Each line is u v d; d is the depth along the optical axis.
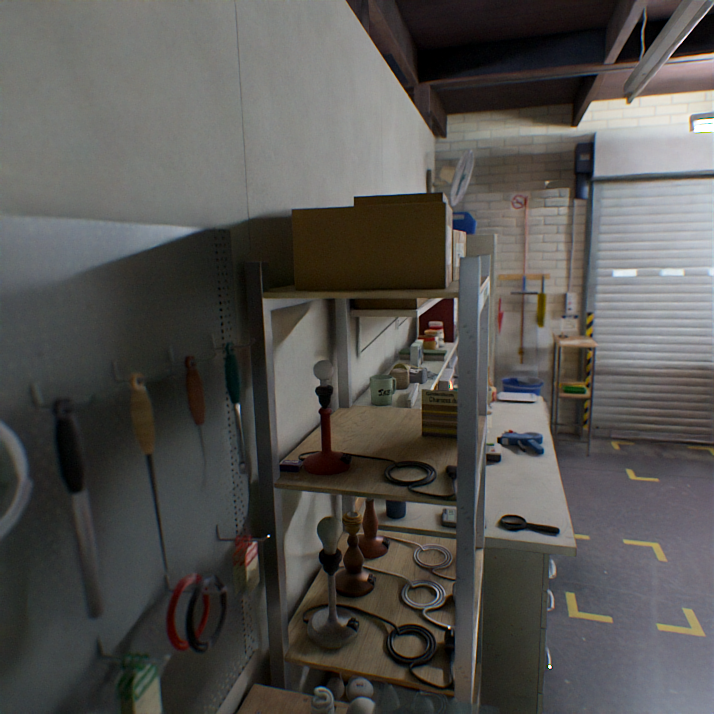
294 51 1.303
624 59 3.130
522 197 5.006
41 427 0.581
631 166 4.407
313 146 1.446
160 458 0.784
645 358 4.928
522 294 5.086
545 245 5.034
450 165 5.131
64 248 0.604
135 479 0.732
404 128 2.666
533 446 2.421
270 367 1.090
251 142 1.101
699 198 4.576
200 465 0.948
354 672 1.156
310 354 1.467
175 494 0.823
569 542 1.676
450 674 1.129
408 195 1.286
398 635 1.255
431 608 1.341
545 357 5.219
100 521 0.670
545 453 2.409
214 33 0.954
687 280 4.717
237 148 1.045
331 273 1.047
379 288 1.032
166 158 0.830
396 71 3.482
